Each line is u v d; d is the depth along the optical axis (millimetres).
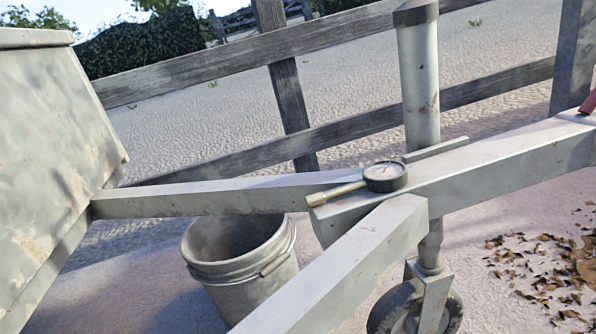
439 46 3647
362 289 322
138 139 3179
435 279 556
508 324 689
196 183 579
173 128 3235
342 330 773
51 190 532
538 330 663
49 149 562
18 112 514
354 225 395
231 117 3045
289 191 488
